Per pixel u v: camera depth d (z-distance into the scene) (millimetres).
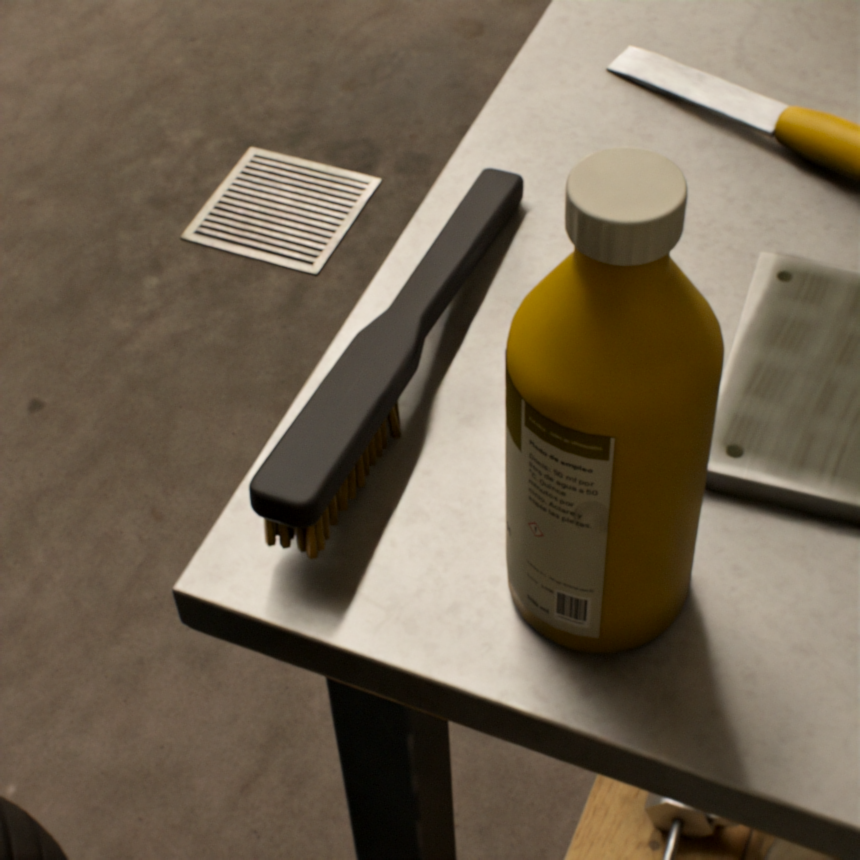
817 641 546
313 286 1920
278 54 2255
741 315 640
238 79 2218
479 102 2156
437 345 653
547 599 529
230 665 1552
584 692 536
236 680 1540
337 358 650
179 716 1515
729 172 720
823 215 697
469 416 625
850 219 694
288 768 1471
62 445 1760
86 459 1745
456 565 575
